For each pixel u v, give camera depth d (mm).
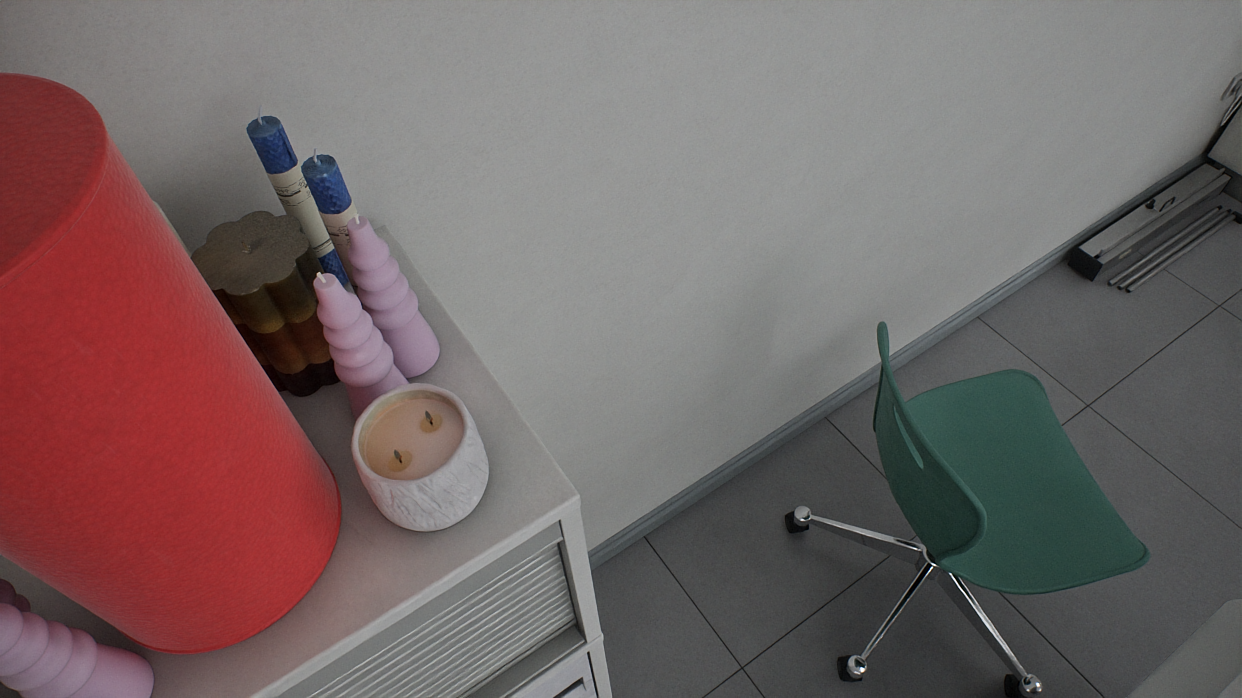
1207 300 2471
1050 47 1634
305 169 679
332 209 704
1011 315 2462
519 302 1202
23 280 369
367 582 672
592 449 1637
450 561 680
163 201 790
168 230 480
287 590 644
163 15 685
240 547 575
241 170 815
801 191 1450
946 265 2089
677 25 1023
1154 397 2269
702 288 1473
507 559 725
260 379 578
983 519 1202
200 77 734
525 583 831
